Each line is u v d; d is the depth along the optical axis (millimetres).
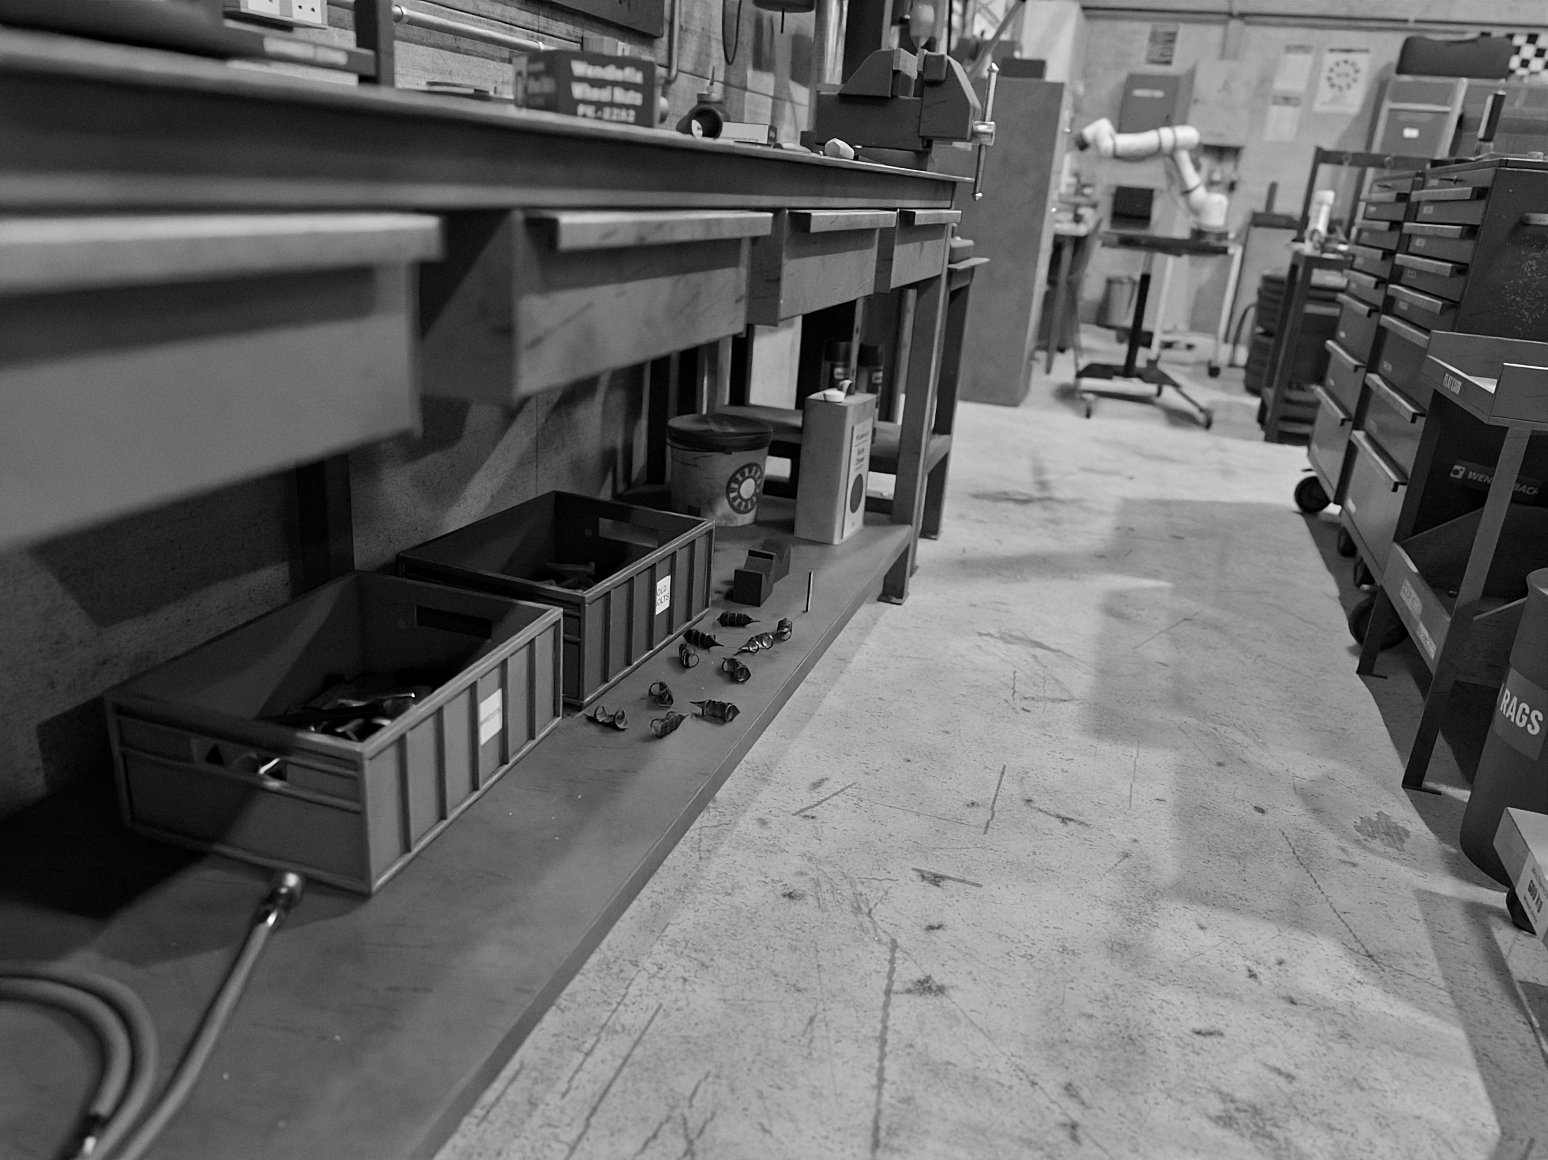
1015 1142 1088
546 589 1441
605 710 1497
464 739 1211
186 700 1184
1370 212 3215
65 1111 822
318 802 1064
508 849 1180
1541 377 1605
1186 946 1399
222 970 975
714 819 1594
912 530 2443
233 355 526
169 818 1130
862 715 1941
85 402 455
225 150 500
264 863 1099
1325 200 4438
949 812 1660
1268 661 2317
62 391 444
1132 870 1551
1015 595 2583
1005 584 2650
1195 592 2701
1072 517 3255
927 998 1274
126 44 485
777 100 3099
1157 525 3244
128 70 414
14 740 1198
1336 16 7354
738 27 2582
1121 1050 1218
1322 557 3064
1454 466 2192
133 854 1121
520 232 744
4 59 370
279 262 509
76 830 1151
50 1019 906
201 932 1020
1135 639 2378
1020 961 1348
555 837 1208
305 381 575
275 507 1515
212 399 519
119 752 1113
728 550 2170
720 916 1387
